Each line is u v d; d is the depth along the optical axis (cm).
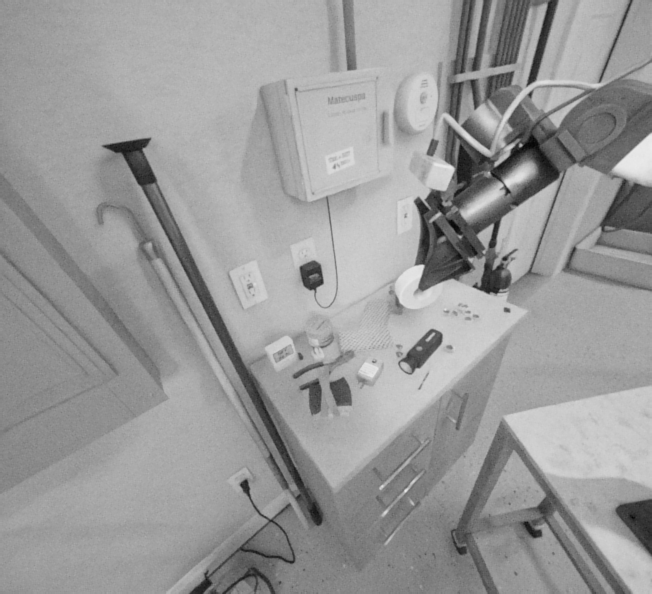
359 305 91.6
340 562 108.9
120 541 77.6
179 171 50.1
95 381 46.3
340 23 55.8
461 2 70.6
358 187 75.5
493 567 103.5
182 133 48.1
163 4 41.0
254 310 72.1
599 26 142.7
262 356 80.3
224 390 70.4
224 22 45.6
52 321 39.7
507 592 98.7
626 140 25.5
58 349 41.2
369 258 89.9
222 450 86.5
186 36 43.6
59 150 40.7
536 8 87.4
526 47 92.3
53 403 44.1
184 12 42.5
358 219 80.3
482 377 88.4
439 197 34.7
